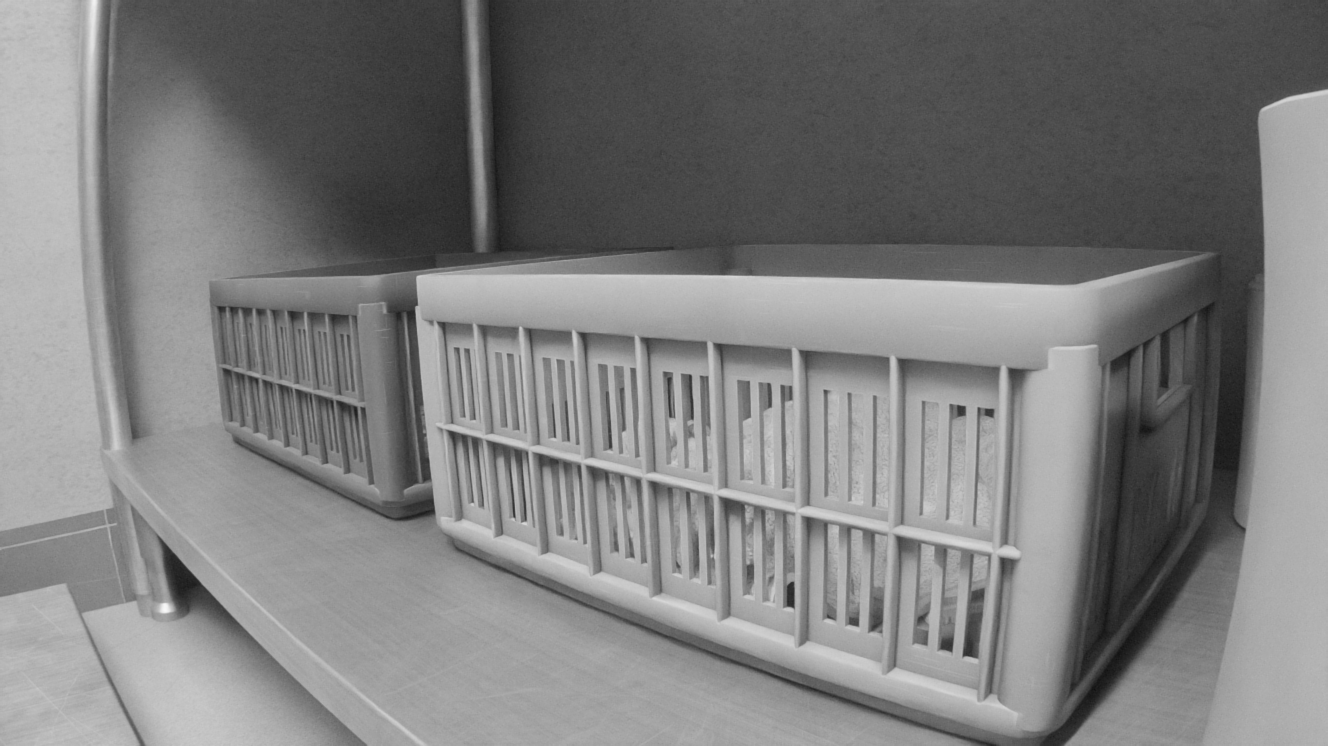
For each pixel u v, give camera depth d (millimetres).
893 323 299
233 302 799
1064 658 269
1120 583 316
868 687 325
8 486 821
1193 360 383
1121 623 326
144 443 888
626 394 414
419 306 529
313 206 1078
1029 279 541
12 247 810
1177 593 391
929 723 314
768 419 543
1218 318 439
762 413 360
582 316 418
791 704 348
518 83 1180
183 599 916
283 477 739
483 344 490
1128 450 309
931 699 304
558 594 479
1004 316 267
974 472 290
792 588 414
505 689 374
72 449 879
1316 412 145
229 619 902
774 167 895
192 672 770
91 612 893
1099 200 651
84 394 887
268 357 764
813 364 335
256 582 499
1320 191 138
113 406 856
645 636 423
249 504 660
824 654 341
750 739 324
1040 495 265
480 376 490
